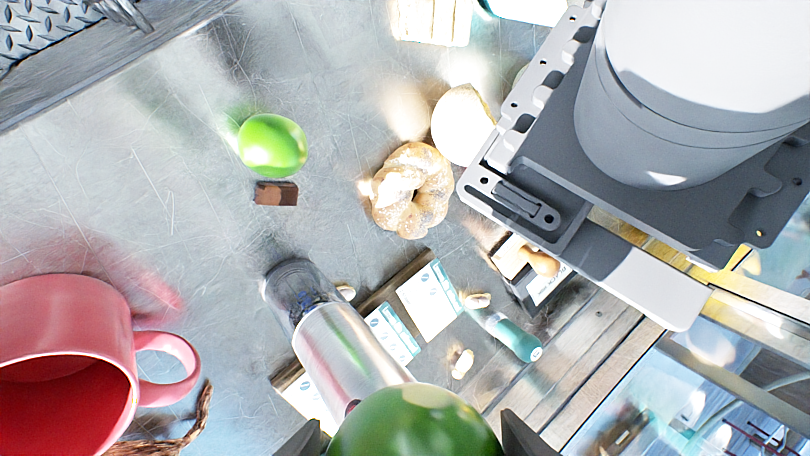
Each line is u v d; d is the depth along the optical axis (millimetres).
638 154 138
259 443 463
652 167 142
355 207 437
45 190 315
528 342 539
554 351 598
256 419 453
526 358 539
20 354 253
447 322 519
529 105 183
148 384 306
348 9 378
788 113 99
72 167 318
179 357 363
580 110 158
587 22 185
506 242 556
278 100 370
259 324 422
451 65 445
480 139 400
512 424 125
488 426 126
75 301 305
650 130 122
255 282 408
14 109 356
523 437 116
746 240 162
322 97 388
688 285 179
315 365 312
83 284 328
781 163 164
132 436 396
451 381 591
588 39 184
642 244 652
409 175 426
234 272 395
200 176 358
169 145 341
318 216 419
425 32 401
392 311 471
